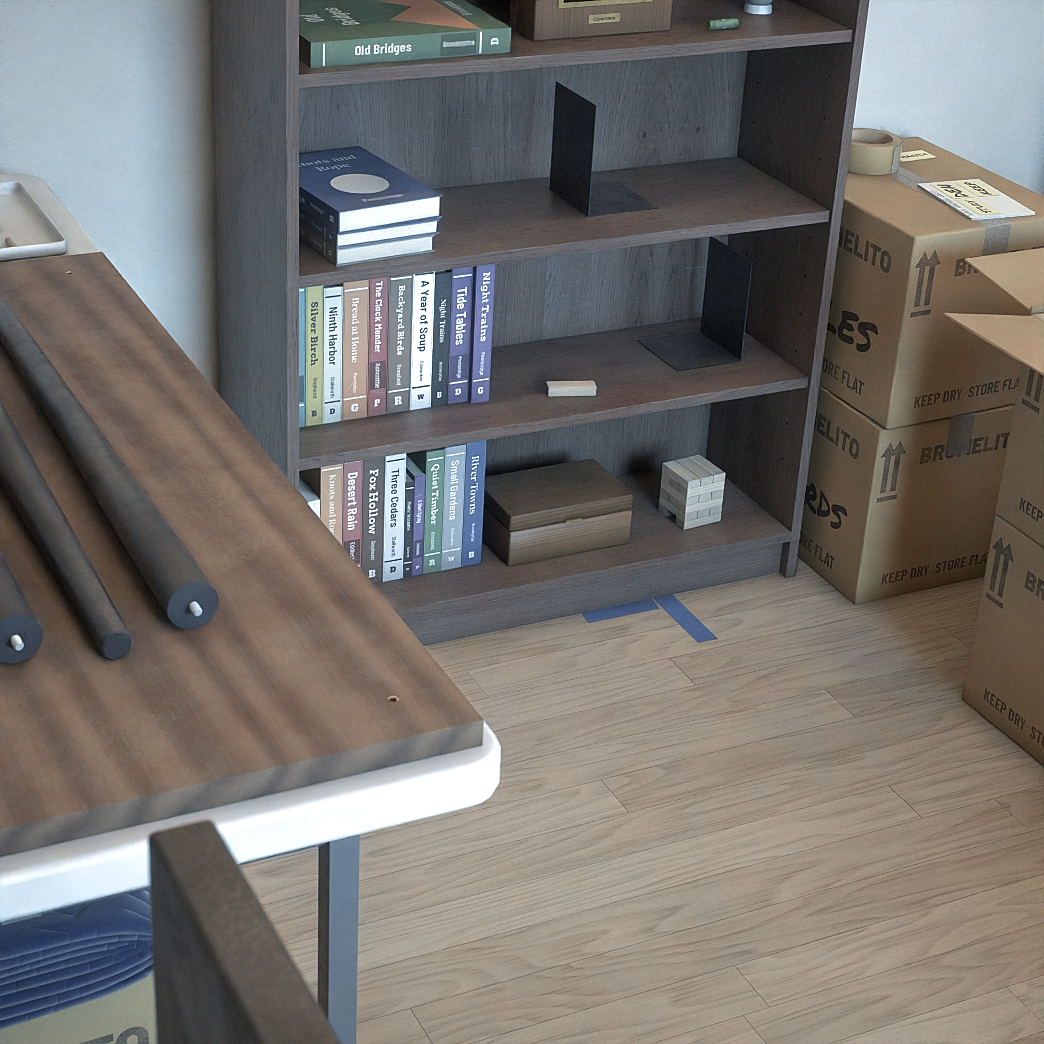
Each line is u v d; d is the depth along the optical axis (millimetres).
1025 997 2533
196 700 1641
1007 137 3645
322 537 1890
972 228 3112
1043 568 2901
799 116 3170
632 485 3515
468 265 2896
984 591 3031
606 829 2793
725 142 3331
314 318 2939
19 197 2717
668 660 3186
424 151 3097
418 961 2534
